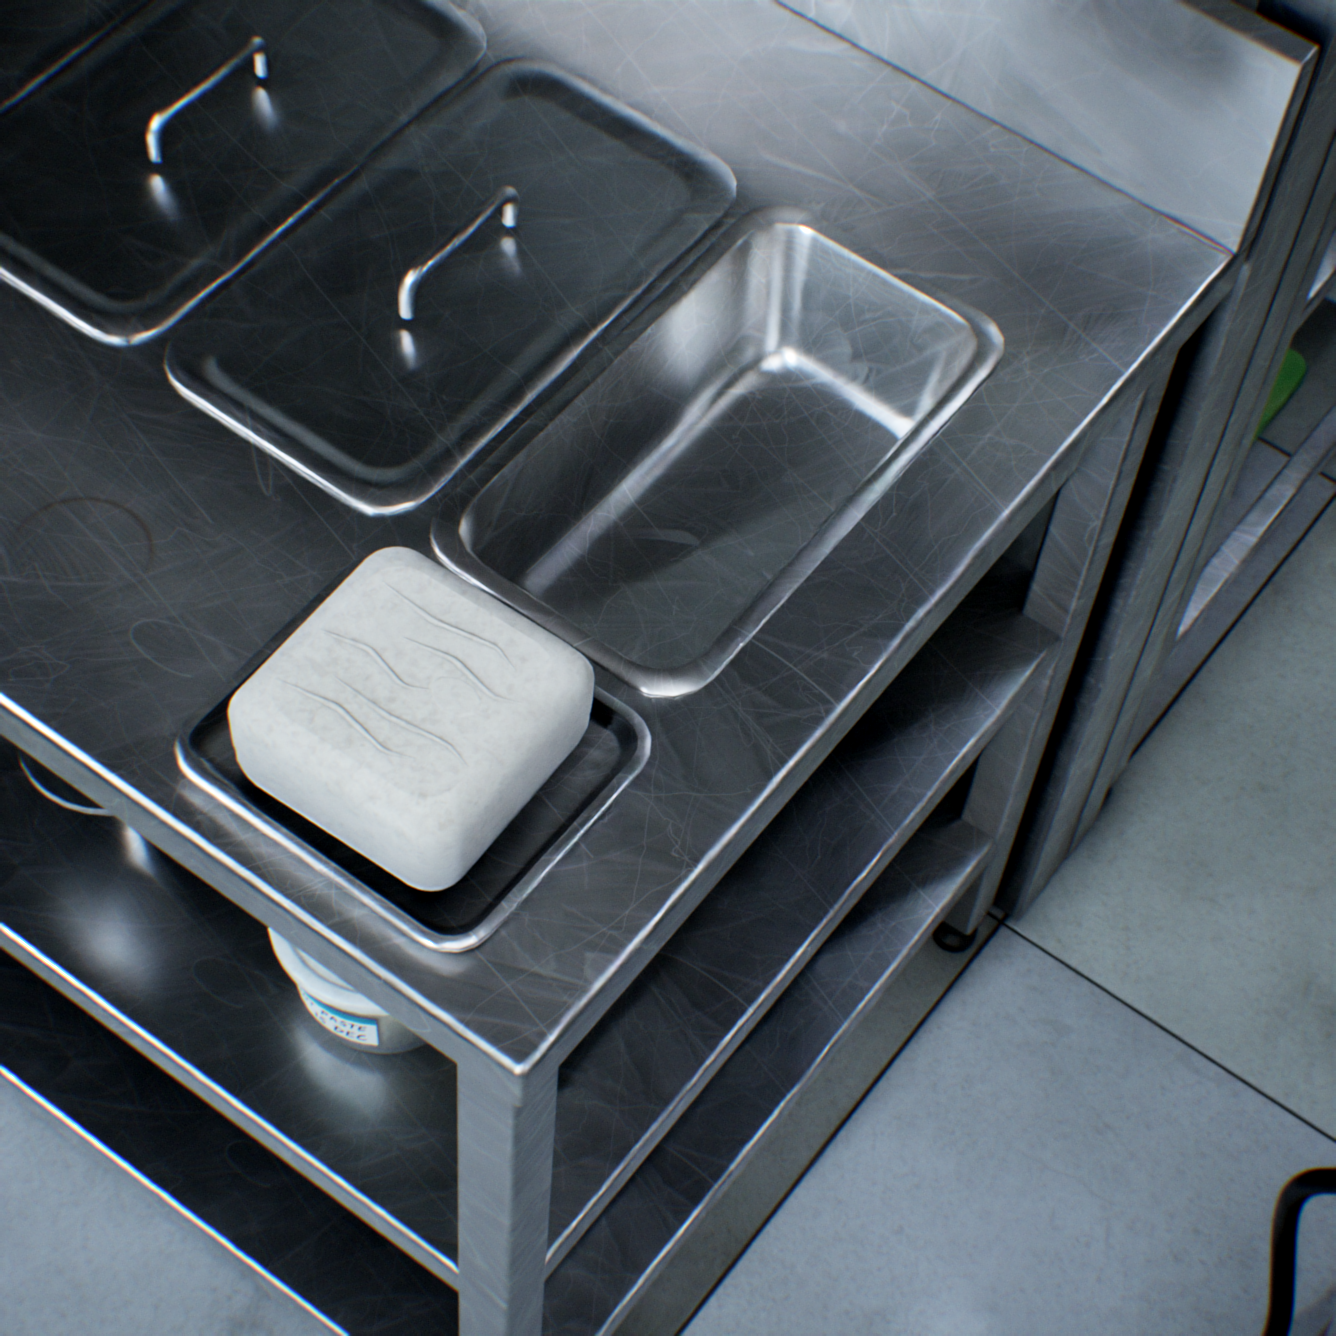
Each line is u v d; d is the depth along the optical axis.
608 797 1.311
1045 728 1.975
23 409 1.437
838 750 1.787
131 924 1.683
